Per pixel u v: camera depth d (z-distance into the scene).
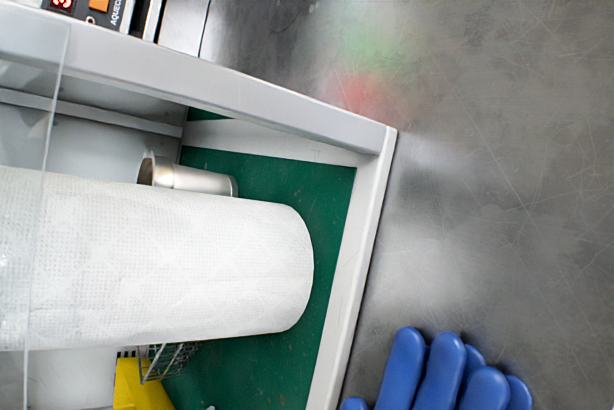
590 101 0.153
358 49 0.284
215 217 0.244
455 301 0.196
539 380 0.156
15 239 0.168
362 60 0.279
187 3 0.575
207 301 0.227
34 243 0.172
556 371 0.151
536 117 0.172
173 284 0.213
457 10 0.214
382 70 0.260
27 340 0.180
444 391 0.181
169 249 0.214
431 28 0.229
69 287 0.180
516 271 0.172
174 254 0.215
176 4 0.566
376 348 0.235
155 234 0.212
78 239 0.186
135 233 0.205
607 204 0.144
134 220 0.209
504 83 0.187
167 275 0.211
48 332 0.183
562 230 0.158
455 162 0.206
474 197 0.195
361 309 0.250
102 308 0.192
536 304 0.162
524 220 0.172
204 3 0.591
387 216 0.241
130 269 0.199
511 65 0.185
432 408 0.184
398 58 0.249
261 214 0.272
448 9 0.220
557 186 0.161
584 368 0.142
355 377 0.246
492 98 0.192
